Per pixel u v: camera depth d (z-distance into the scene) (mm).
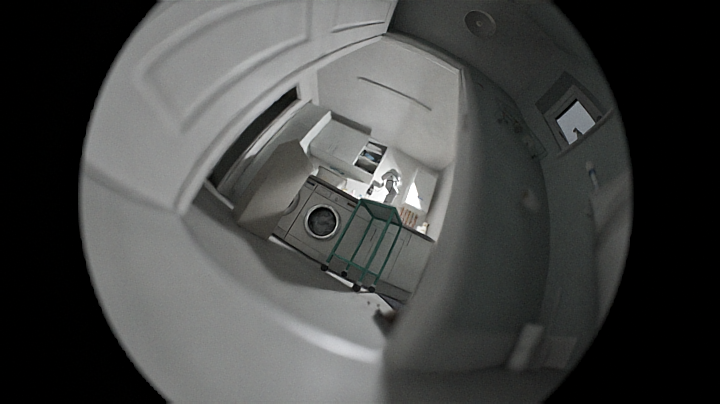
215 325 129
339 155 2467
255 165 2004
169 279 116
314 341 260
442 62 983
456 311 294
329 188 2002
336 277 1366
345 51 776
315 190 1960
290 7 239
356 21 562
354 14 495
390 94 2067
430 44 1047
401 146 2941
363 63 1764
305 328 297
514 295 312
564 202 373
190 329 80
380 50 1485
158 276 95
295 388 100
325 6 331
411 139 2659
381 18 707
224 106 339
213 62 200
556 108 477
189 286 152
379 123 2703
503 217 409
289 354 176
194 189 394
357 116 2792
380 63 1668
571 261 216
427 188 2493
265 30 258
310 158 2753
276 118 2109
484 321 281
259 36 261
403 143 2846
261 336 183
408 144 2802
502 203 428
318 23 398
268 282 448
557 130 521
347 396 115
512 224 406
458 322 282
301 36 399
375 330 479
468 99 634
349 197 1934
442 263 353
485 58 895
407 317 326
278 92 578
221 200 1247
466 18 577
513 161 535
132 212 98
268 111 2344
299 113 2409
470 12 489
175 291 111
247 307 243
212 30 120
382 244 1829
